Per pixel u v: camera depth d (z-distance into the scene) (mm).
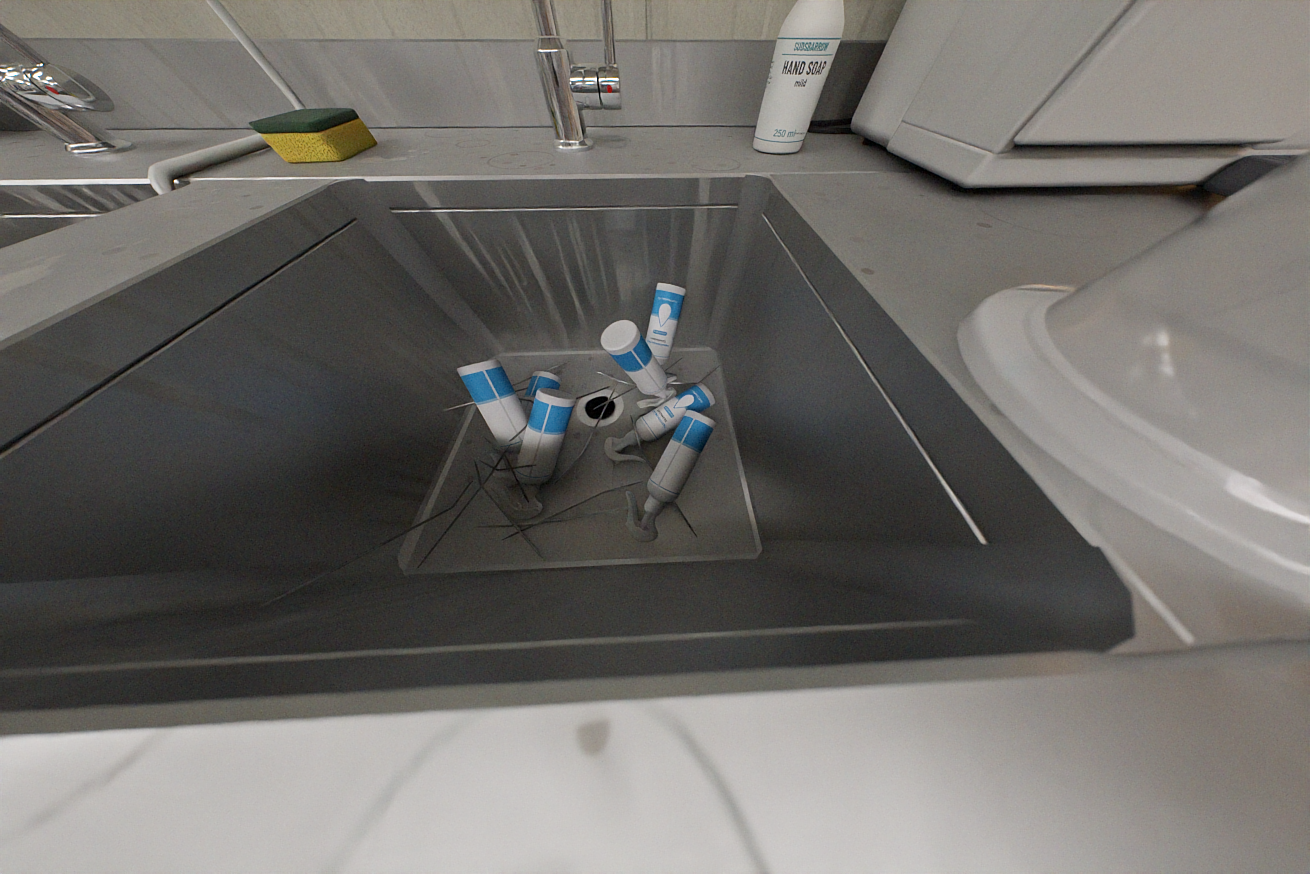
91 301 139
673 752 51
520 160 289
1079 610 72
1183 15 137
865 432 152
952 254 168
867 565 149
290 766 50
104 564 139
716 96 367
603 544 310
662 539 313
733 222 304
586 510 332
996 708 55
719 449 381
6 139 340
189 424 166
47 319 129
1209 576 68
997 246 174
